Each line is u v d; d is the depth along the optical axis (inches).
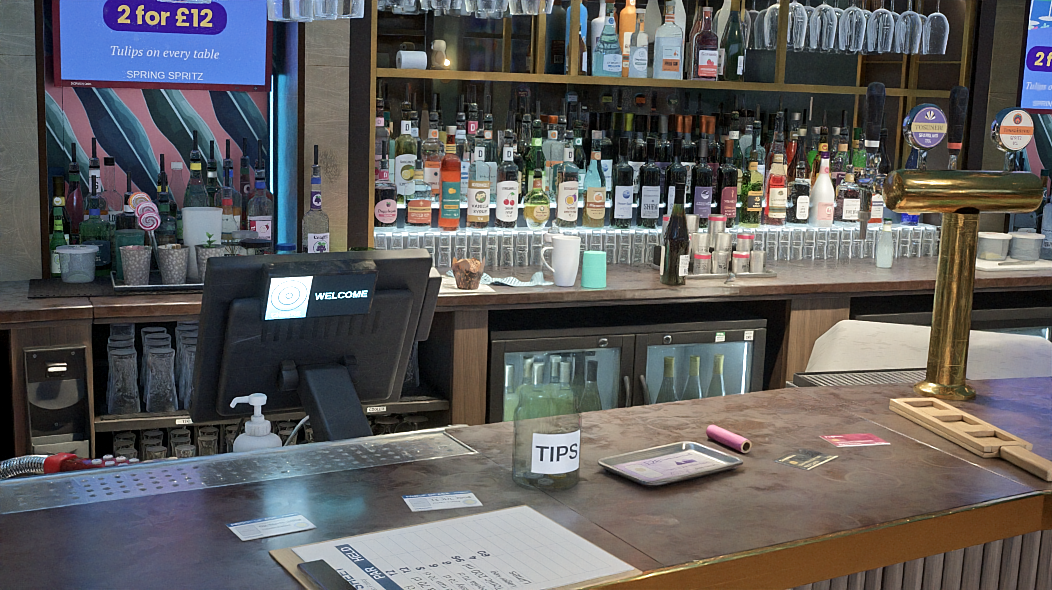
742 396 78.64
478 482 59.97
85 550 49.62
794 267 159.46
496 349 134.51
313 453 63.92
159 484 58.07
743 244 152.86
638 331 140.78
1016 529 60.55
